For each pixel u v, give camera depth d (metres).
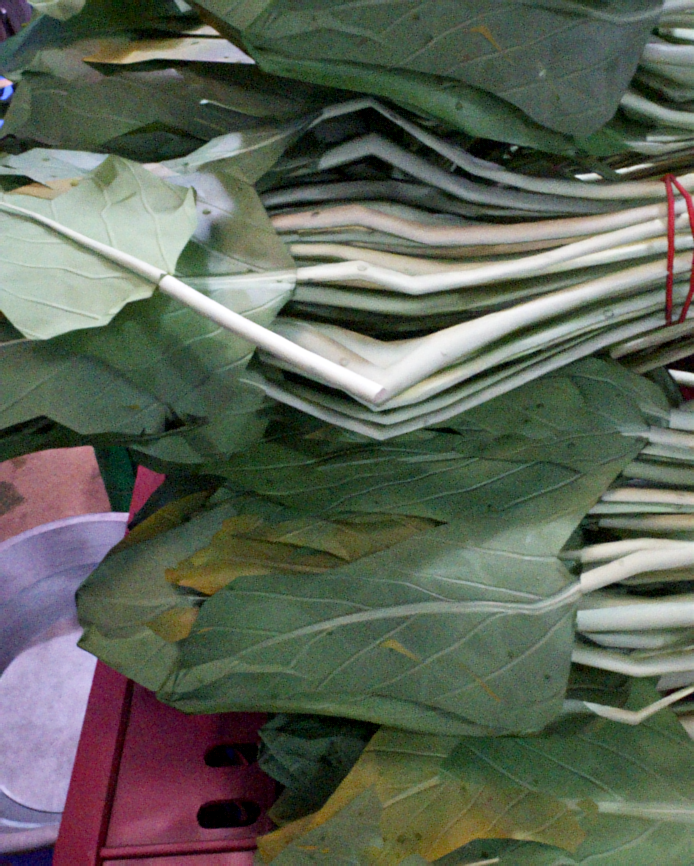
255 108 0.348
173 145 0.351
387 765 0.303
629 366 0.390
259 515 0.307
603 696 0.297
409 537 0.295
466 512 0.295
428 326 0.338
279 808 0.340
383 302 0.306
